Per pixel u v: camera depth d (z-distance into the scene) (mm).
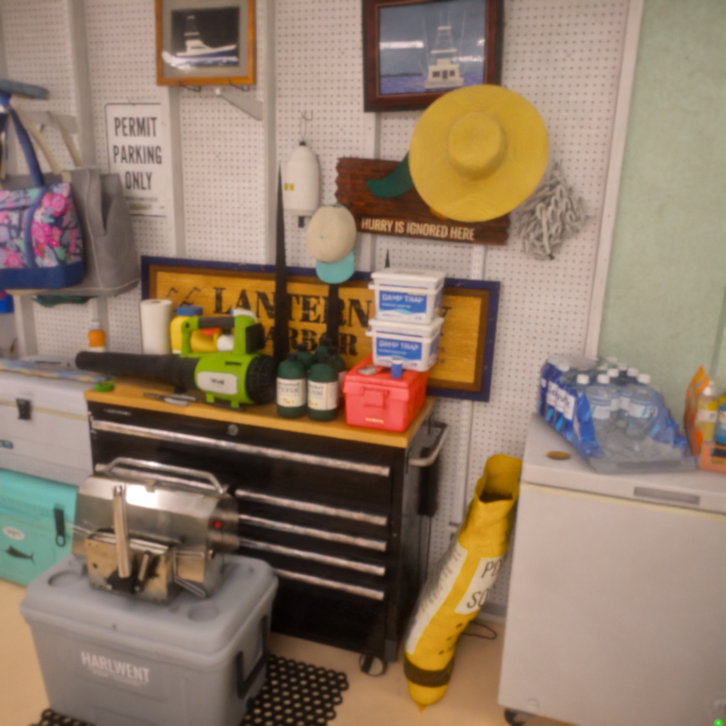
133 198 2646
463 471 2429
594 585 1831
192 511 1885
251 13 2225
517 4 2061
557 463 1816
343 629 2178
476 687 2234
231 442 2104
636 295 2188
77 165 2459
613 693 1897
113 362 2343
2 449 2610
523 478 1816
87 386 2472
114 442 2276
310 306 2420
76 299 2768
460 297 2247
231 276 2490
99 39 2527
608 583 1817
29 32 2612
